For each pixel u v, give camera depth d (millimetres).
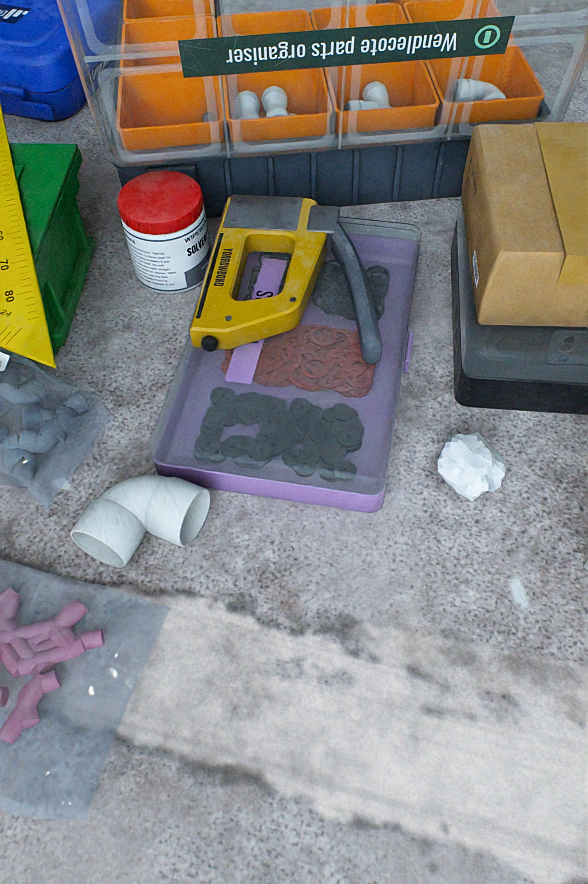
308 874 435
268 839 446
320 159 742
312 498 570
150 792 463
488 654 510
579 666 504
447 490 587
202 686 501
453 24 592
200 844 445
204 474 571
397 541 562
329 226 660
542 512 574
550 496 582
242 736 481
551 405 618
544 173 587
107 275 741
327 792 461
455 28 596
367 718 486
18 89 861
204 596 539
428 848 442
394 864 437
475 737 478
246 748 477
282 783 464
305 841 445
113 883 434
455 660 508
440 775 465
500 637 517
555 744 475
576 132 616
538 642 514
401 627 522
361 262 637
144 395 650
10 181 636
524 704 490
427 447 612
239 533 568
